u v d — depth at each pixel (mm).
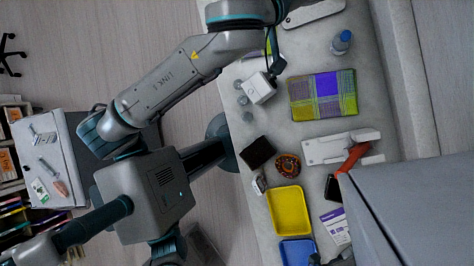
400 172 327
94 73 2233
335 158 796
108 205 596
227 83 915
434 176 286
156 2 1931
